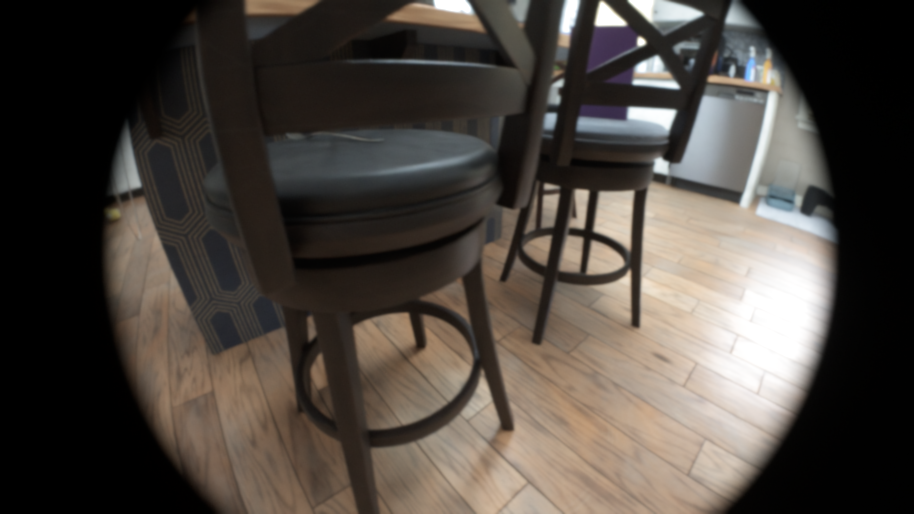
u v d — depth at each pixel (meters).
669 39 0.611
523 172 0.451
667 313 1.128
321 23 0.210
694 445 0.676
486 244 1.636
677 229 1.822
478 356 0.652
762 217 2.039
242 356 0.931
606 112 0.846
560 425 0.750
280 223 0.260
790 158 2.277
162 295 1.200
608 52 0.782
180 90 0.657
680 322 1.081
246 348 0.963
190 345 0.956
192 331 1.018
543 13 0.346
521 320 1.105
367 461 0.478
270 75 0.210
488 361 0.631
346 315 0.404
